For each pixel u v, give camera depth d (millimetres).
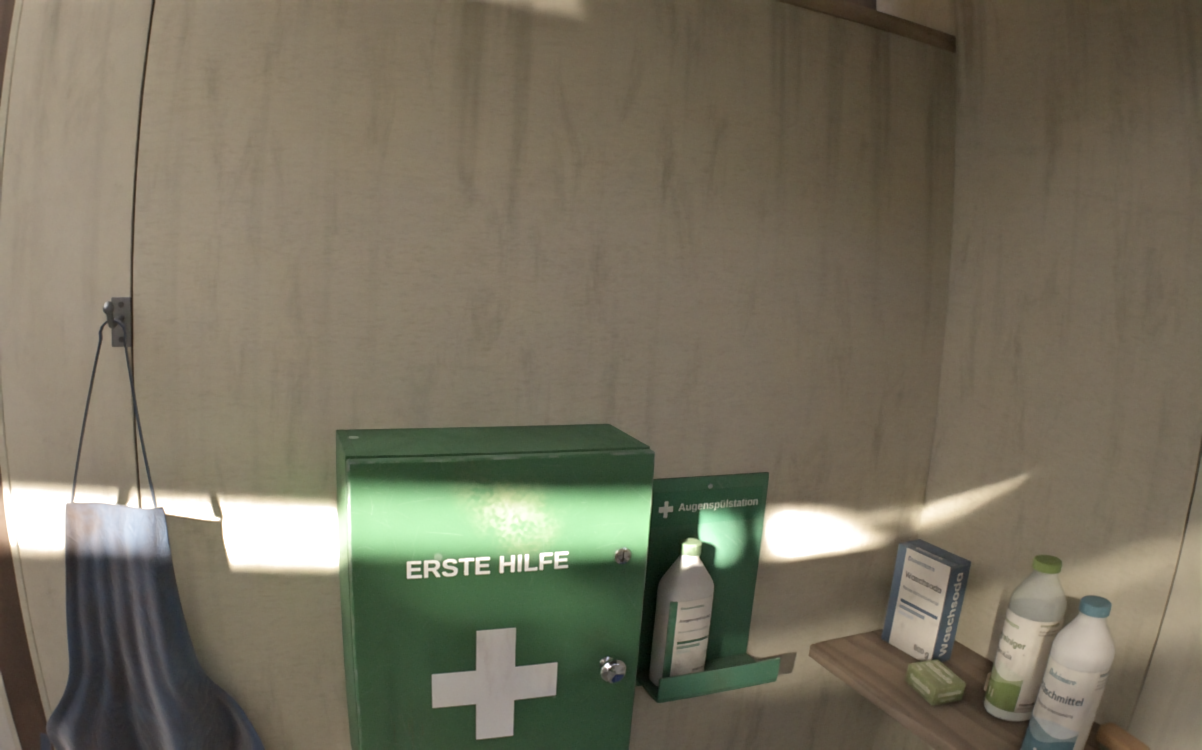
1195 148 835
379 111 979
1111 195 987
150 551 908
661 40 1081
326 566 1061
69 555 892
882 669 1202
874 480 1341
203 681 973
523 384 1107
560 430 1099
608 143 1085
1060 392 1102
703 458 1219
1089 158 1018
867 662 1228
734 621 1288
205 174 921
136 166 896
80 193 870
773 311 1215
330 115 960
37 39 807
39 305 875
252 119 928
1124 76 931
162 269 925
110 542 903
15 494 899
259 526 1021
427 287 1042
